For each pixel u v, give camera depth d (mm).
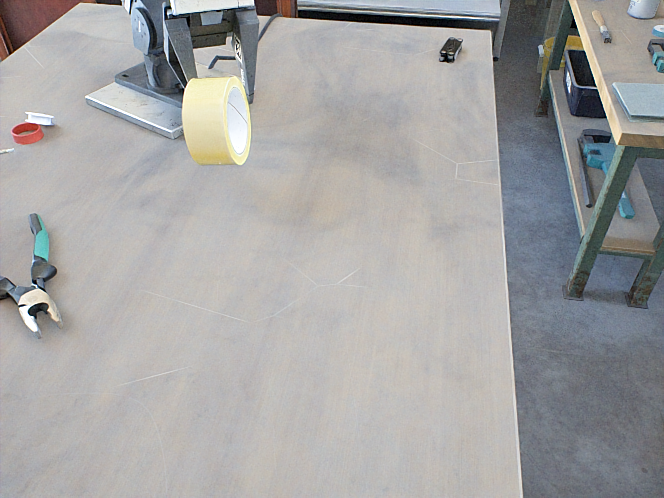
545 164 2226
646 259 1621
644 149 1387
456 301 646
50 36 1161
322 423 536
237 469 503
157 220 748
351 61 1086
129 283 666
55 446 520
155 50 902
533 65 2840
